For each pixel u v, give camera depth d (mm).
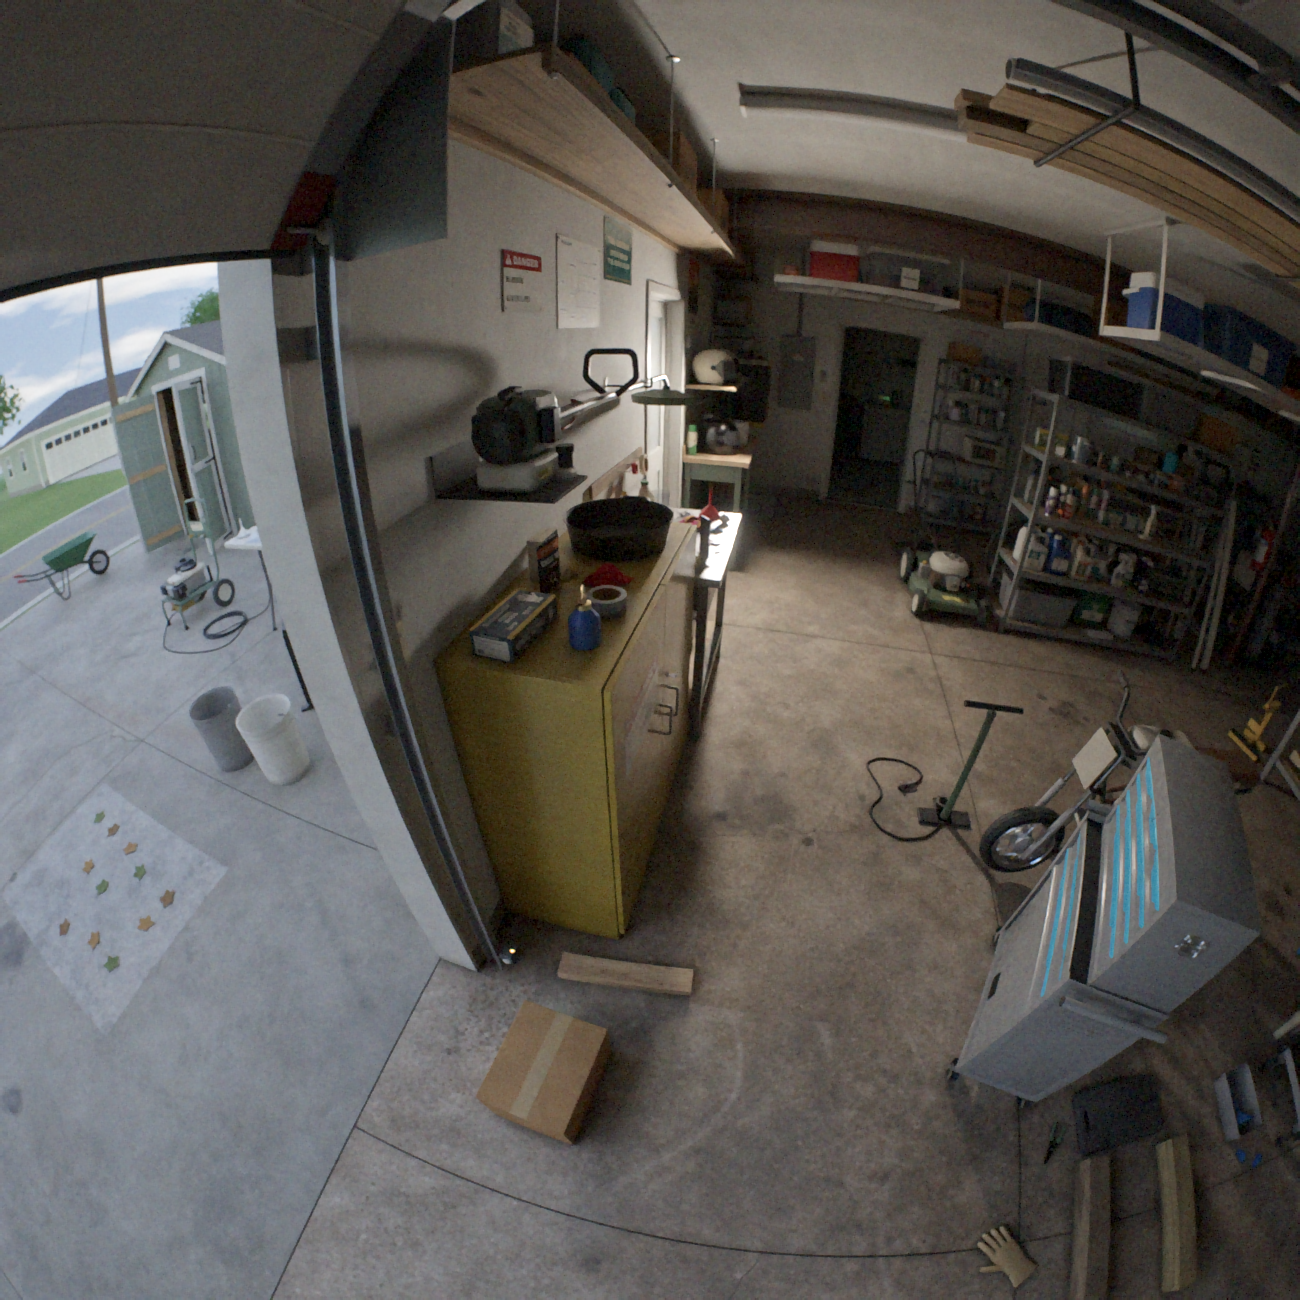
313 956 1625
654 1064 1438
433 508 1202
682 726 2501
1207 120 489
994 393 4792
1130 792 1171
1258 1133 659
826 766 2596
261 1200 819
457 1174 1072
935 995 1580
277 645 3412
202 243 414
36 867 1535
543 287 1470
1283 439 3786
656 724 1834
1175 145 481
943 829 2232
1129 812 1124
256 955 1570
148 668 3108
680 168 1584
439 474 1192
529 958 1746
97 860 1709
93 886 1585
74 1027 1015
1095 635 3535
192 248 405
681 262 3076
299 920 1742
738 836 2246
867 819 2306
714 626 3256
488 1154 1143
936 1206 947
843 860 2124
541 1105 1131
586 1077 1211
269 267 585
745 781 2517
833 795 2435
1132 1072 1129
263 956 1575
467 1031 1487
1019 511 5618
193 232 387
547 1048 1276
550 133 959
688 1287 823
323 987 1529
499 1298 752
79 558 4298
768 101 1341
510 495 1177
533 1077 1198
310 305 693
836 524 5523
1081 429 4887
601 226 1767
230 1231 683
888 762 2610
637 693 1483
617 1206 1040
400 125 499
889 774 2540
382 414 957
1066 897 1219
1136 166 666
